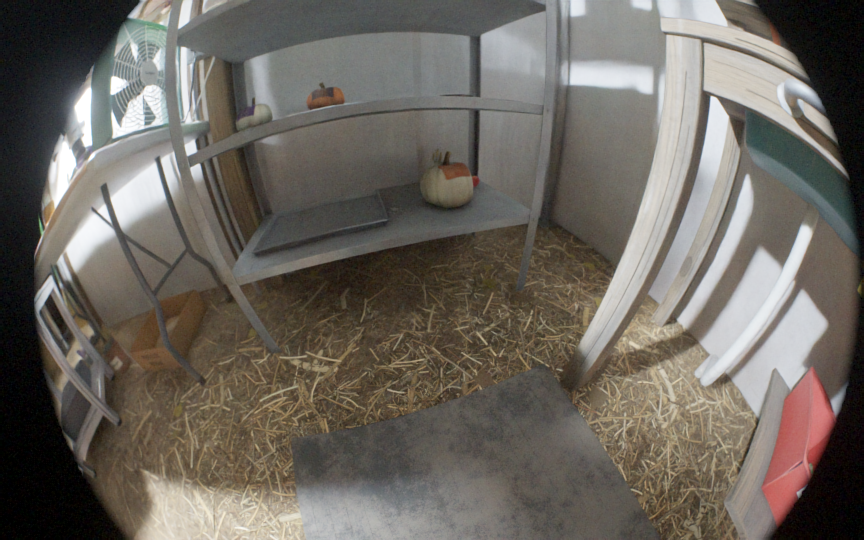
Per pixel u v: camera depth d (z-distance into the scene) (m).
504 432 0.488
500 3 0.347
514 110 0.487
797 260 0.110
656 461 0.356
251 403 0.502
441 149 0.962
